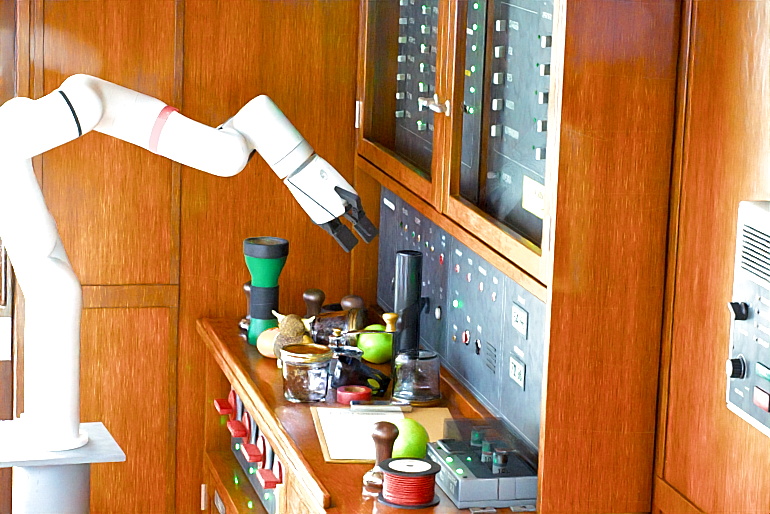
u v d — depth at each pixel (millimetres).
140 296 4364
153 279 4370
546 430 3176
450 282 3864
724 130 2958
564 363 3163
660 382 3202
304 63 4356
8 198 3853
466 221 3581
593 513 3217
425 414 3712
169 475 4448
